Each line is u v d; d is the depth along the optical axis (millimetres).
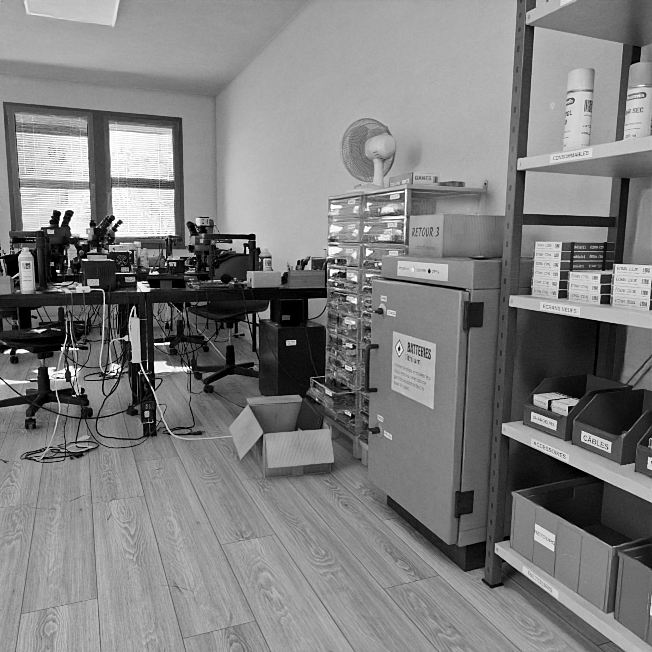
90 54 5297
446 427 1725
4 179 6067
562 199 2027
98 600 1645
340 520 2132
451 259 1740
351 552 1915
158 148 6594
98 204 6446
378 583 1744
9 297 2660
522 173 1564
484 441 1739
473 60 2436
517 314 1720
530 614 1608
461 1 2491
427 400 1813
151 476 2502
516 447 1791
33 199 6146
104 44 5017
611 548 1361
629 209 1784
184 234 6843
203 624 1548
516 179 1559
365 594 1689
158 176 6647
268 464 2410
